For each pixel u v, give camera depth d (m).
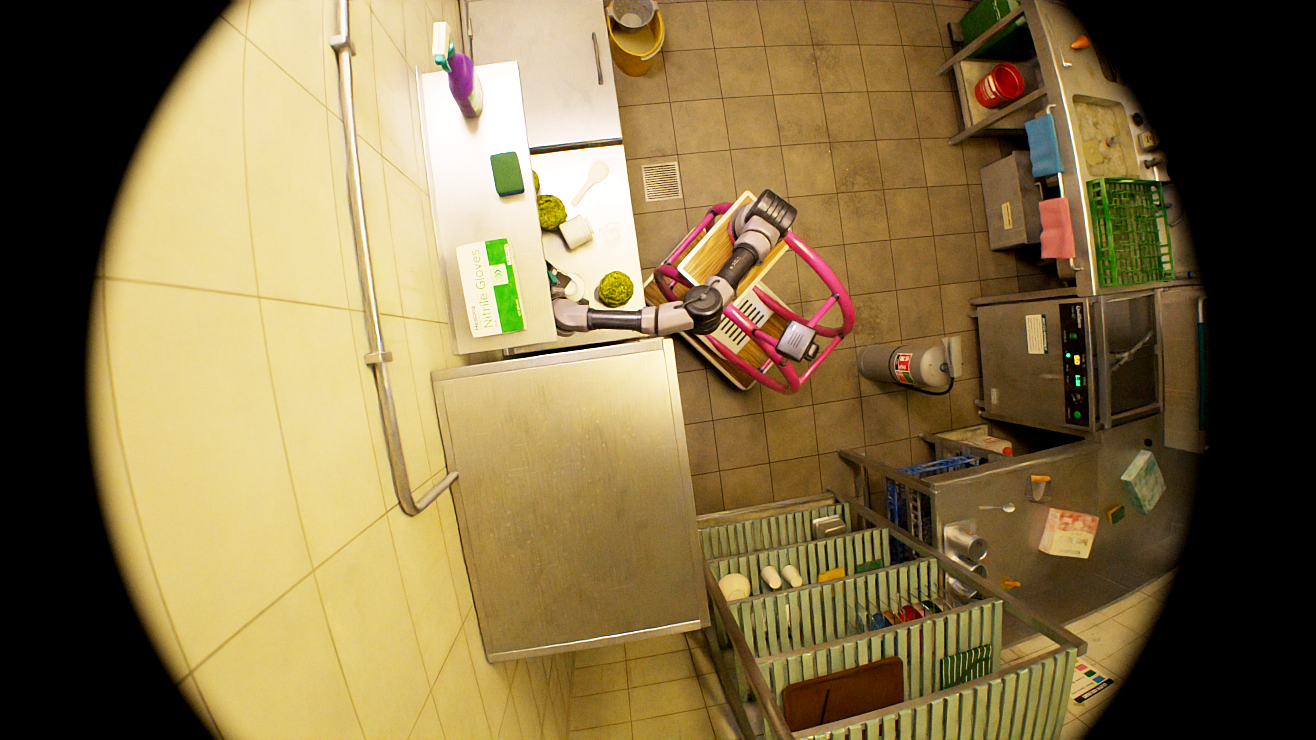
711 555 2.721
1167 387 1.645
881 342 2.847
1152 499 2.063
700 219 2.696
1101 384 2.055
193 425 0.362
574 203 1.767
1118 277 2.007
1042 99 2.681
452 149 1.137
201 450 0.367
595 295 1.805
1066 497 2.069
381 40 0.873
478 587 0.996
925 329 2.868
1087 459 2.068
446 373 0.961
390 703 0.592
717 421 2.785
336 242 0.652
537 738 1.294
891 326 2.846
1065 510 2.074
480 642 0.998
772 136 2.701
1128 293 2.068
